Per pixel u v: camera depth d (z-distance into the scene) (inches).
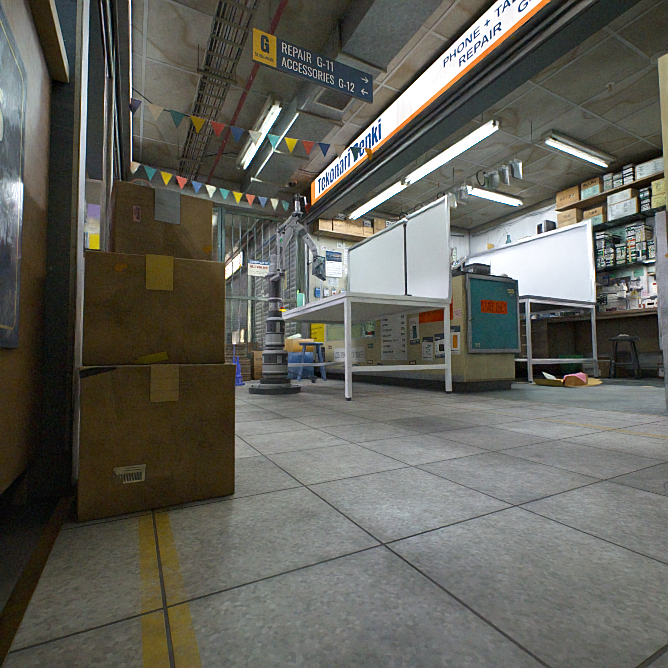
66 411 31.87
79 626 15.98
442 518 26.19
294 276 228.46
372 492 31.31
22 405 25.45
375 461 40.50
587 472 36.01
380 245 147.02
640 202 176.96
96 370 26.96
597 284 195.89
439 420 65.57
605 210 192.03
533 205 233.68
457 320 115.45
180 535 24.07
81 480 26.22
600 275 199.43
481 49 100.82
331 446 47.45
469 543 22.68
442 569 19.95
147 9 100.15
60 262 32.21
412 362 133.69
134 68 120.66
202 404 30.34
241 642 14.99
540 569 19.86
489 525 25.04
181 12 101.27
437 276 117.84
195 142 162.49
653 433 53.18
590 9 84.95
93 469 26.62
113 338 28.91
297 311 128.21
